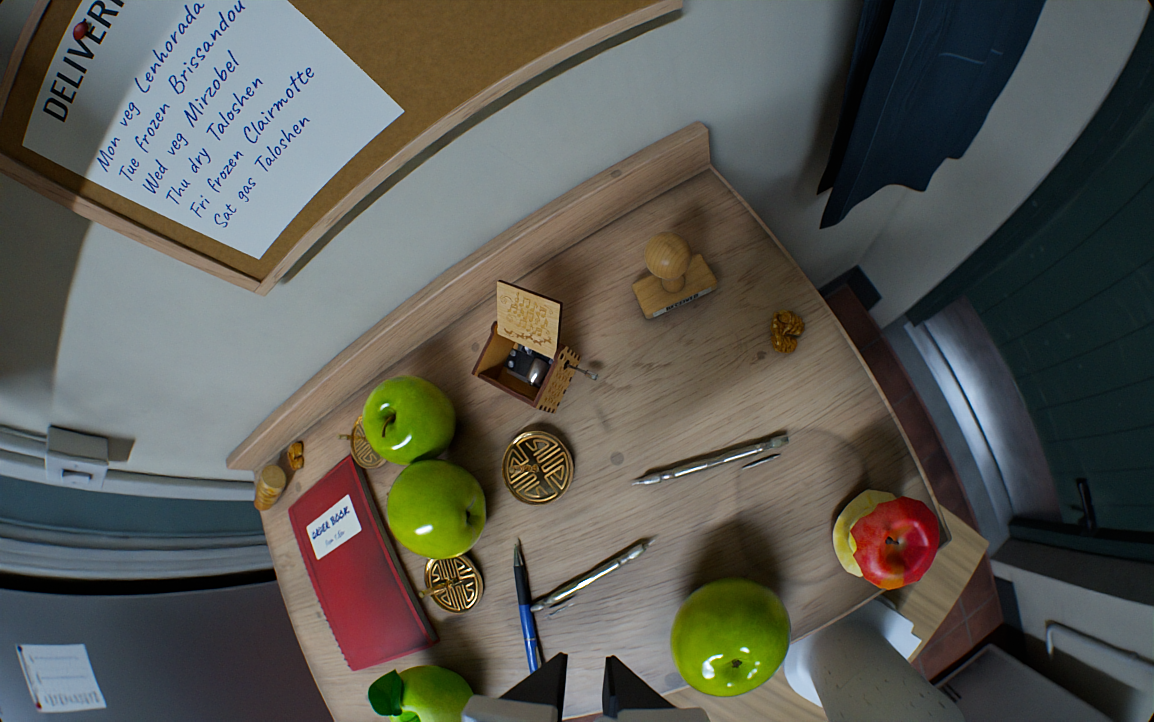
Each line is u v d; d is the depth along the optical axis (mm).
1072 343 390
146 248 151
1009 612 577
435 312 350
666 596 254
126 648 451
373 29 129
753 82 267
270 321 273
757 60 245
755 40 225
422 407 287
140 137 94
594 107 245
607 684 110
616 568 264
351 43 130
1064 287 377
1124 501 230
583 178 307
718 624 182
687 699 353
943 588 285
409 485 259
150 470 325
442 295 334
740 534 249
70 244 101
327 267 262
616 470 289
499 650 280
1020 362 583
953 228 545
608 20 173
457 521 256
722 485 262
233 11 81
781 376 266
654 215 329
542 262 353
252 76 114
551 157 273
